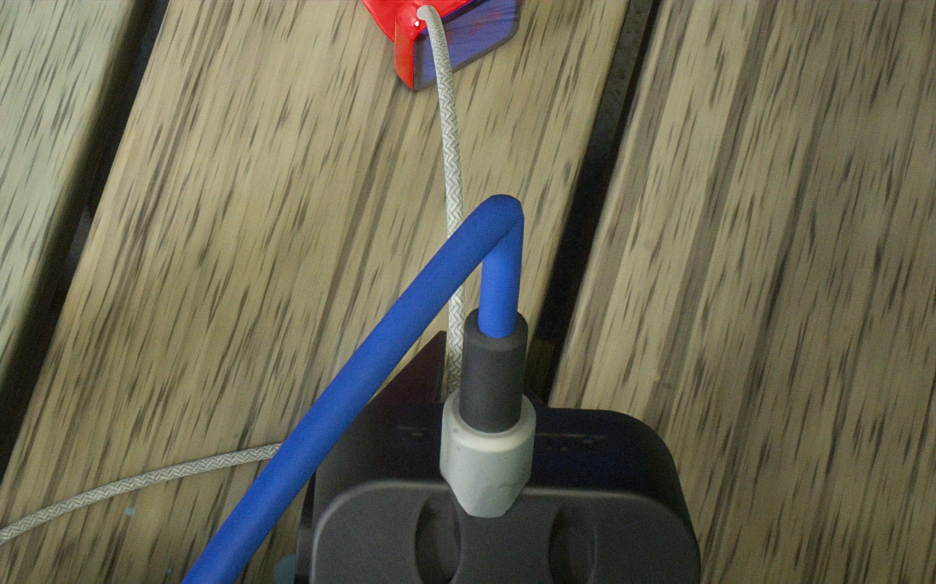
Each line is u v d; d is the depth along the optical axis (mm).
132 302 551
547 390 560
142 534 534
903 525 527
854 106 558
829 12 566
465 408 253
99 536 535
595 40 567
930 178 552
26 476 540
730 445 535
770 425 536
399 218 555
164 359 547
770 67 562
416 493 260
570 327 549
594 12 569
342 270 552
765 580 525
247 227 556
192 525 535
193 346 548
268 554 532
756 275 547
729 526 529
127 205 559
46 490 539
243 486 537
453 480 258
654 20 580
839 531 528
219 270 553
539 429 274
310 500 369
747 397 538
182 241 556
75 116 566
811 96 560
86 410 544
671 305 545
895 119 557
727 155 556
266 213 557
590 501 258
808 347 541
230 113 565
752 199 552
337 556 263
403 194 557
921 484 530
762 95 560
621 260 549
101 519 536
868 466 532
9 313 552
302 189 558
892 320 542
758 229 550
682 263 548
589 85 563
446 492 259
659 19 571
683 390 539
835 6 567
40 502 538
